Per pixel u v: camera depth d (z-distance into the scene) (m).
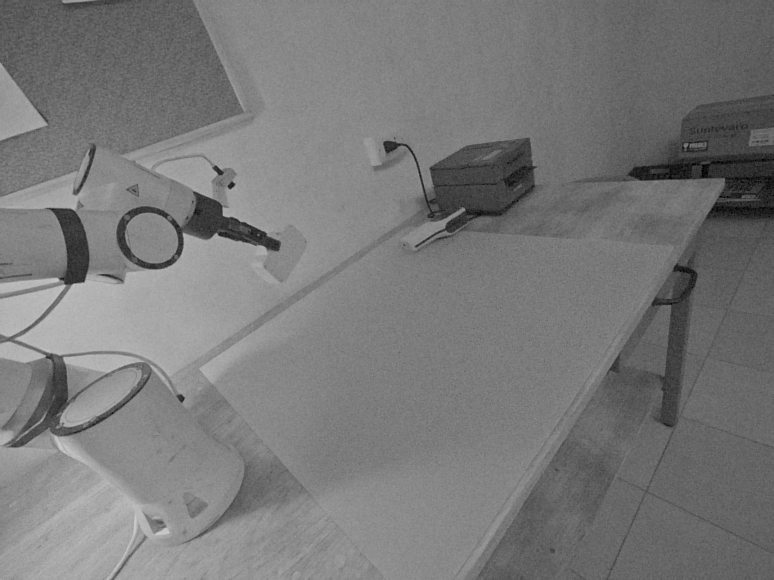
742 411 1.232
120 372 0.492
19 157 0.651
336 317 0.867
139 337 0.836
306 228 1.057
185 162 0.829
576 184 1.084
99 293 0.773
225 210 0.904
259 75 0.896
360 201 1.162
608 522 1.089
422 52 1.209
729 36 1.994
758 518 0.992
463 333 0.676
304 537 0.450
